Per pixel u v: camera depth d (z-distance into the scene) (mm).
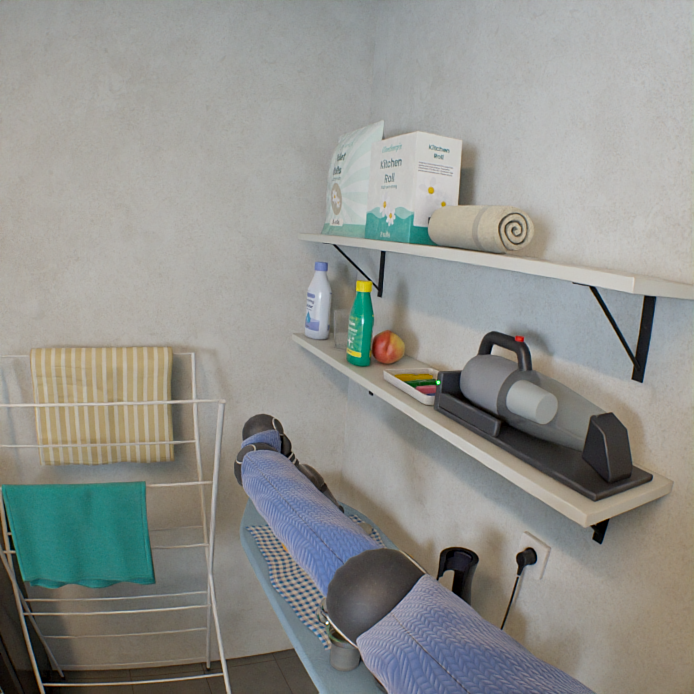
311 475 1017
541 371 1003
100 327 1447
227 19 1386
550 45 908
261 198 1565
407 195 1067
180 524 1673
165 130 1402
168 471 1621
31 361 1289
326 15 1504
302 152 1584
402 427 1495
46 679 1380
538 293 1007
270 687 1735
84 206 1355
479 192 1163
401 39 1438
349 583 509
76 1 1181
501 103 1068
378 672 392
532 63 963
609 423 712
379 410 1619
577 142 882
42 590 1501
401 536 1497
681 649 636
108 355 1388
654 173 733
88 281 1406
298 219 1627
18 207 1270
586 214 881
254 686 1729
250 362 1662
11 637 1110
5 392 1355
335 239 1333
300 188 1607
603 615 810
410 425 1456
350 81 1591
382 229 1174
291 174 1586
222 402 1118
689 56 623
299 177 1598
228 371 1638
